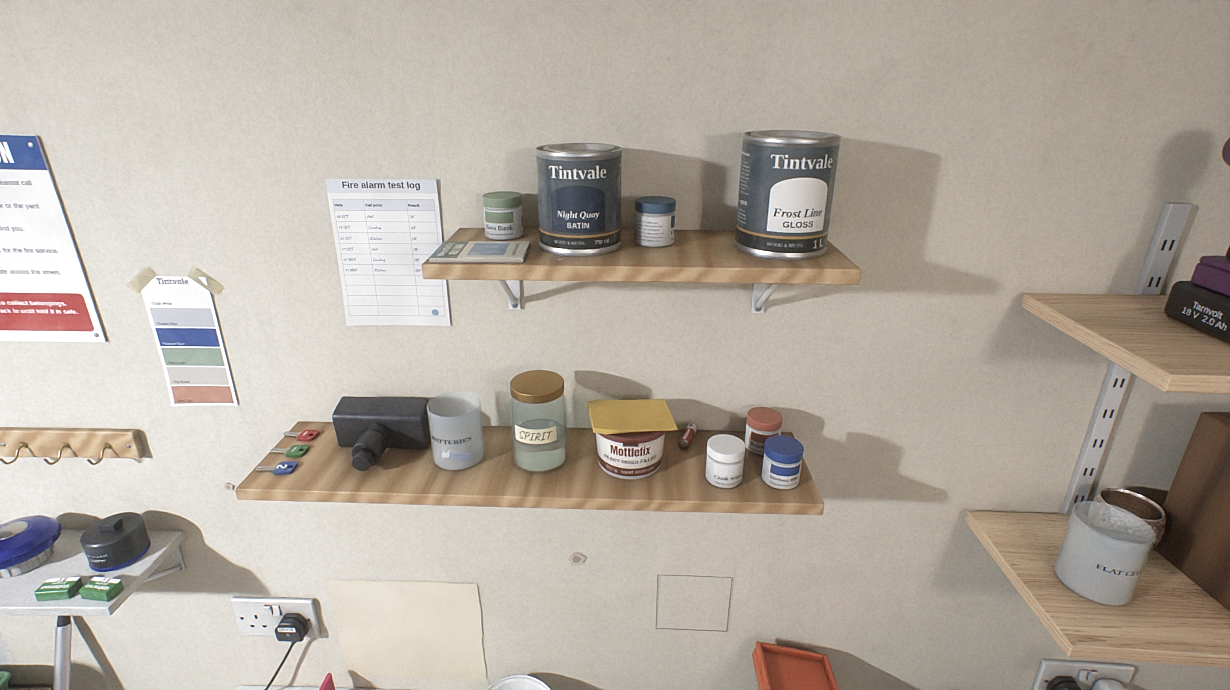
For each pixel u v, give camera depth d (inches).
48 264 34.80
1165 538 34.33
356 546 41.54
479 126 31.30
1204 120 29.92
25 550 37.42
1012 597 40.87
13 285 35.35
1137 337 27.43
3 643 45.93
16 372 37.61
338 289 34.83
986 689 43.93
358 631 44.28
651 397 36.53
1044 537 35.83
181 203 33.38
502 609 43.07
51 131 32.27
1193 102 29.65
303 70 30.66
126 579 37.59
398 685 46.22
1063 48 28.99
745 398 36.31
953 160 30.98
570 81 30.36
